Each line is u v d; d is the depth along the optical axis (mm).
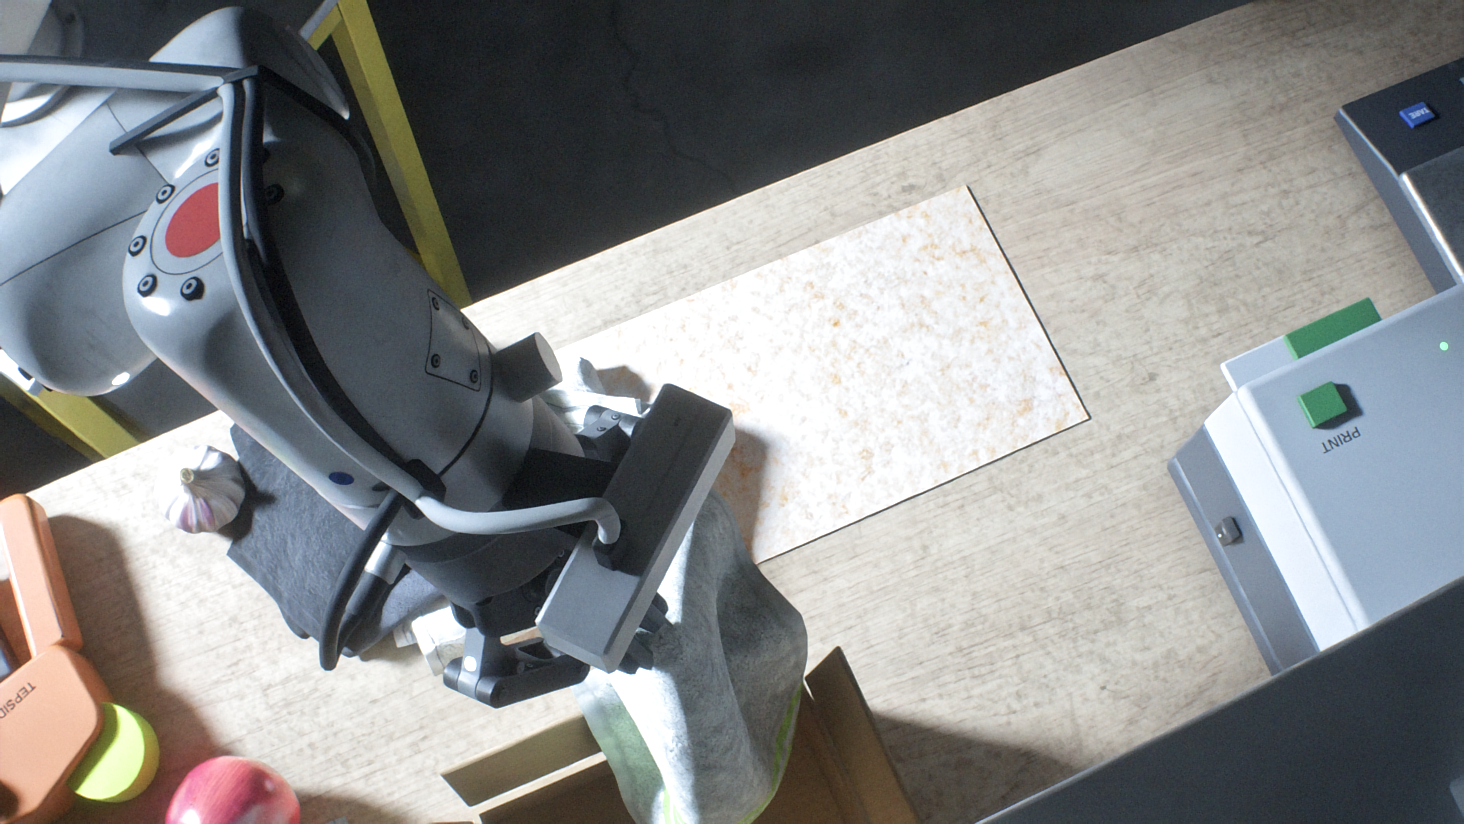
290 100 472
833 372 1037
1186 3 2159
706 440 506
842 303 1051
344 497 498
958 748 969
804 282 1055
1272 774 375
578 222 2045
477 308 1048
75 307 475
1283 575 902
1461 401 865
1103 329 1050
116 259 475
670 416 509
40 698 922
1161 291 1059
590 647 483
